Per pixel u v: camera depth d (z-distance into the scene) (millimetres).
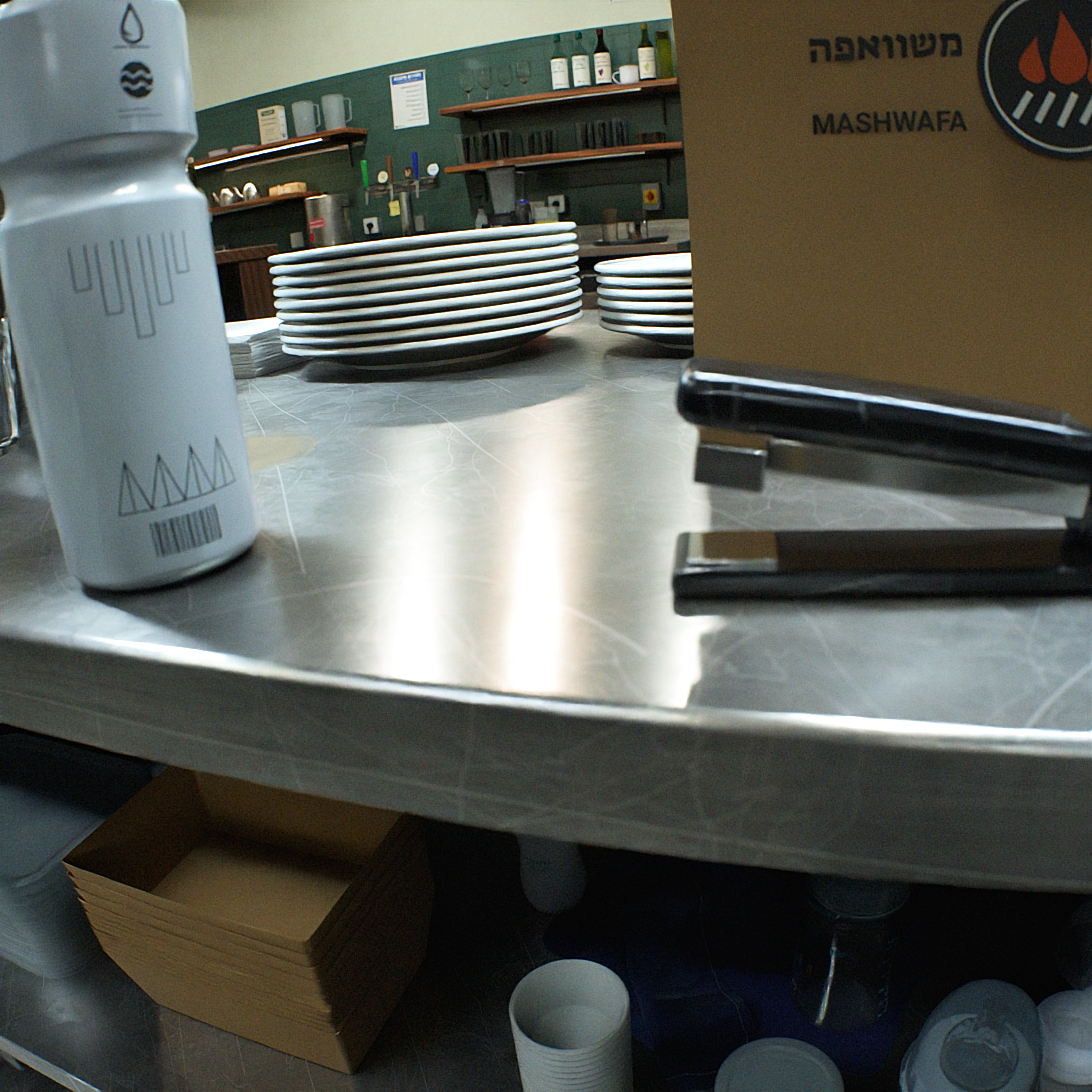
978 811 166
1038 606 210
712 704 184
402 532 309
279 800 592
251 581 276
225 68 4547
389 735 211
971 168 315
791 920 591
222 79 4580
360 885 486
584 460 377
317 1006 453
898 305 349
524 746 198
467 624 233
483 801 209
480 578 262
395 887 523
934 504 288
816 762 174
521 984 424
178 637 240
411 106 4306
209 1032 530
